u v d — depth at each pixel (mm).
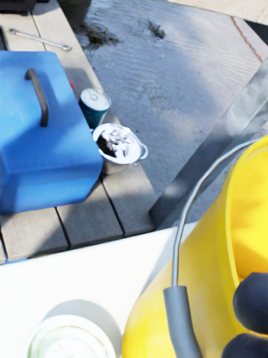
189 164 721
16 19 1133
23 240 710
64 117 731
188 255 261
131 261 459
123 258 458
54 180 682
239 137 612
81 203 813
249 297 100
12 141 648
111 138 836
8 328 356
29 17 1166
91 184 751
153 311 305
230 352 115
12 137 653
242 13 324
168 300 214
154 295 318
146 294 360
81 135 720
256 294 99
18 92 725
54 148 675
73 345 364
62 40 1151
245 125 586
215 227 226
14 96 714
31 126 685
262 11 330
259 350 109
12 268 396
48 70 799
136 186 903
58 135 698
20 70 766
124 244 470
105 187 868
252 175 311
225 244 197
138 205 871
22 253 694
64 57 1099
